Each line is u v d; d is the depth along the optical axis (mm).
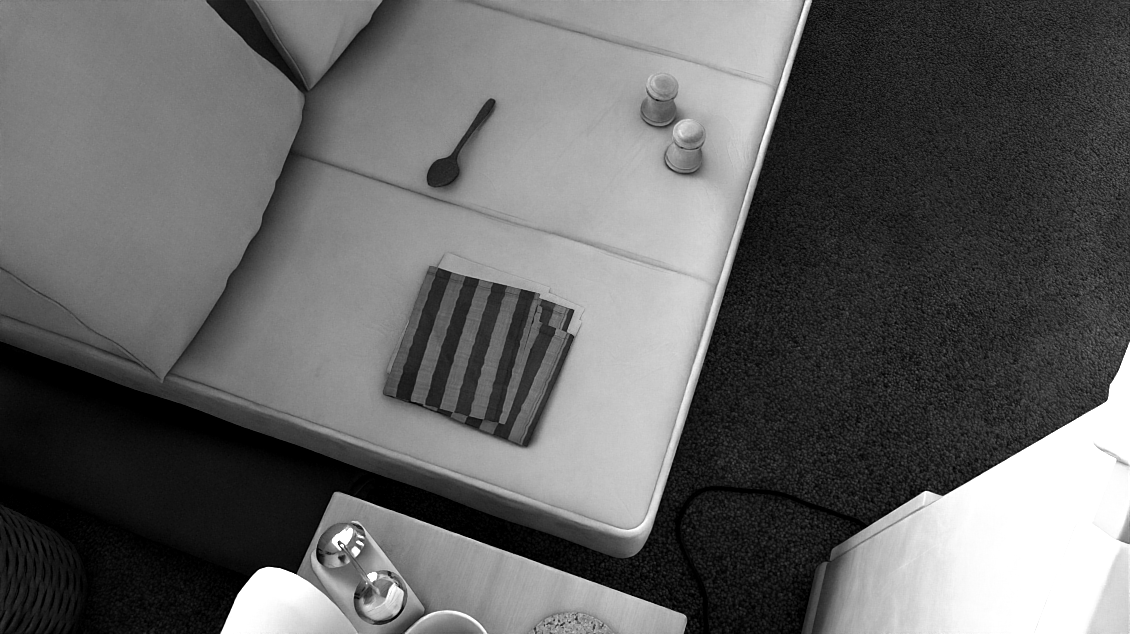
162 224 882
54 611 1153
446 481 961
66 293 849
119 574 1252
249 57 981
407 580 820
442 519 1289
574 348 999
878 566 925
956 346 1411
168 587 1246
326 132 1109
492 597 815
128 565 1257
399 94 1134
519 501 936
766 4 1207
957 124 1585
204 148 910
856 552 1024
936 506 809
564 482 937
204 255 932
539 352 991
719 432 1348
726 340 1410
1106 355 1409
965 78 1627
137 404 1271
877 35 1664
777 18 1198
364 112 1121
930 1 1700
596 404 972
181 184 891
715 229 1064
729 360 1396
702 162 1101
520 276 1033
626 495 935
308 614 536
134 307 892
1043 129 1583
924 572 786
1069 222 1506
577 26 1193
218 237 943
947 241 1488
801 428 1353
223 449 1241
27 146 765
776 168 1542
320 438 984
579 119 1126
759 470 1326
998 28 1675
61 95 780
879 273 1462
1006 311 1437
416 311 997
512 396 967
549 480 938
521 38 1180
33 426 1229
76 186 801
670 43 1179
